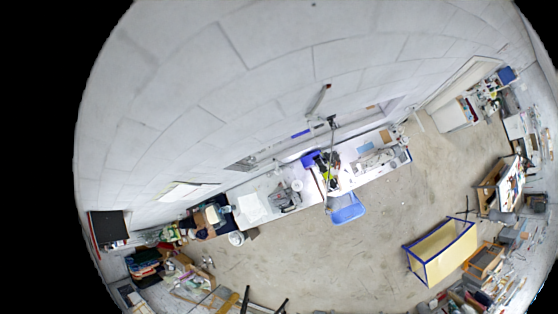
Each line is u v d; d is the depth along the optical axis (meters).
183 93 0.296
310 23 0.292
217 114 0.484
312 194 1.805
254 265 2.407
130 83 0.117
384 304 2.251
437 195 2.510
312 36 0.341
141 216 0.896
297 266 2.408
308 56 0.421
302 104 0.717
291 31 0.299
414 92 1.102
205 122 0.482
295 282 2.365
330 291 2.333
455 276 2.241
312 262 2.416
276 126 0.826
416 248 2.201
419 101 1.438
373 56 0.516
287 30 0.291
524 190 2.198
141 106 0.202
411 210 2.493
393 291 2.292
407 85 0.915
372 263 2.394
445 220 2.445
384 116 1.623
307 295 2.324
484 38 0.347
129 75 0.099
